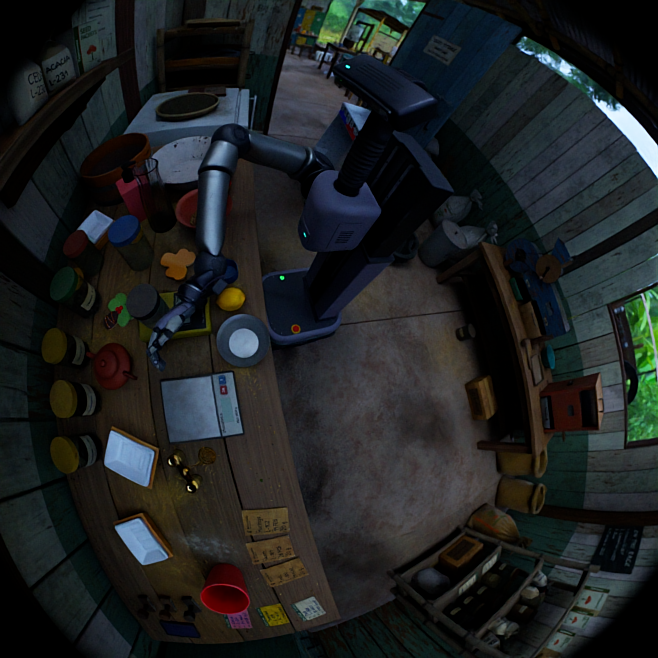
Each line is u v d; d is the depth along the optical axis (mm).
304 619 313
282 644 262
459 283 2093
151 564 265
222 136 342
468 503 1447
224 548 349
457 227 1718
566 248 1044
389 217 551
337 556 1057
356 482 1254
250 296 542
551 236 1255
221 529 365
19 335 218
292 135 2014
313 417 1298
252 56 1001
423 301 1835
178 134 622
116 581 194
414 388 1571
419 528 1265
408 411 1504
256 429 463
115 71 276
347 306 1579
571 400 964
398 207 511
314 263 1078
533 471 1234
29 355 248
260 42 885
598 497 710
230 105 717
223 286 357
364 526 1173
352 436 1335
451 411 1627
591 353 1039
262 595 322
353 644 581
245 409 468
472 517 1375
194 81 850
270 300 1155
